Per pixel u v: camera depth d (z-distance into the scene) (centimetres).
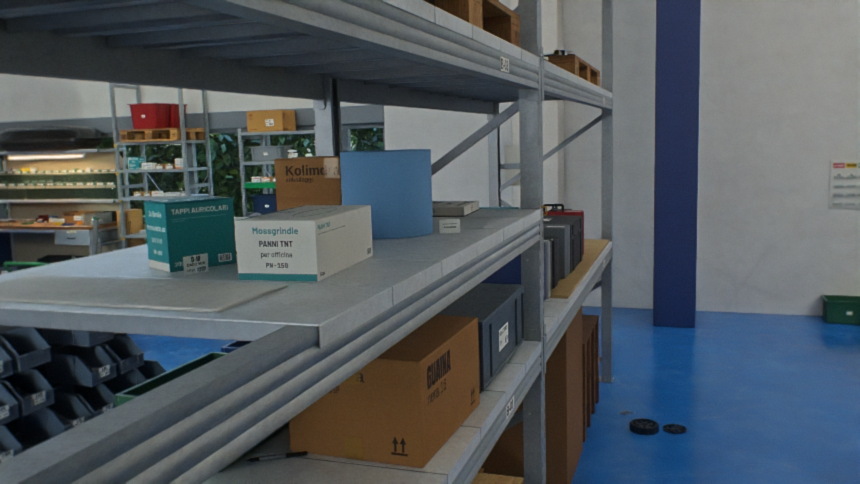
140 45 188.8
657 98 697.8
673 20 684.7
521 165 283.8
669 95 694.2
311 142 1217.0
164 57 212.0
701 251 774.9
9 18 161.9
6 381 280.7
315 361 113.9
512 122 780.5
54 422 299.5
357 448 186.2
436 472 178.6
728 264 768.3
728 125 751.1
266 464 185.8
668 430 469.1
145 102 963.3
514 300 273.2
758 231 755.3
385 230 209.5
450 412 198.5
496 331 248.1
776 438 455.3
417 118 851.9
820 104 723.0
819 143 727.7
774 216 748.8
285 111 860.5
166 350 692.0
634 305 803.5
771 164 743.5
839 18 708.6
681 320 717.4
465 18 209.8
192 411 85.9
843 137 720.6
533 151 281.7
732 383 556.4
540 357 290.7
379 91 359.0
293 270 149.7
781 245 750.3
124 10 152.5
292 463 185.9
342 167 215.0
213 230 171.1
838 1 707.0
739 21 735.6
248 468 183.8
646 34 763.9
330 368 118.6
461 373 206.4
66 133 928.7
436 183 855.0
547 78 296.6
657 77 695.4
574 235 430.1
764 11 727.6
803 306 751.4
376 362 181.2
